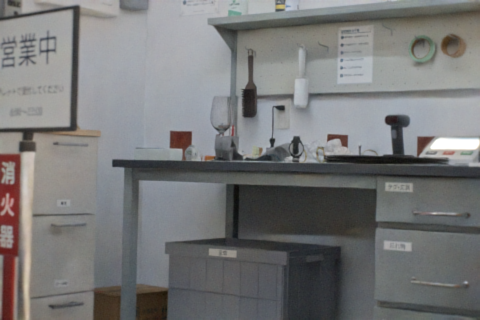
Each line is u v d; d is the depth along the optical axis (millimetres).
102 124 4232
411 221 2869
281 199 3992
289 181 3133
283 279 3341
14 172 2331
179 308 3589
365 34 3742
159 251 4376
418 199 2858
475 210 2752
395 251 2897
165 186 4365
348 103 3818
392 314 2897
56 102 1916
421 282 2795
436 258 2819
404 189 2883
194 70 4285
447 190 2804
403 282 2879
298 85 3840
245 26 4003
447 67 3538
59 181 3399
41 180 3332
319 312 3540
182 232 4299
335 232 3836
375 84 3712
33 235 3305
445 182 2809
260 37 4038
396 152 3517
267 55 4014
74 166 3457
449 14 3540
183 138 3552
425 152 3363
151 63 4436
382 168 2895
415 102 3647
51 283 3373
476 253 2747
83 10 4047
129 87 4368
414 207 2865
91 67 4175
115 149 4299
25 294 1979
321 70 3857
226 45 4184
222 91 4189
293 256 3359
